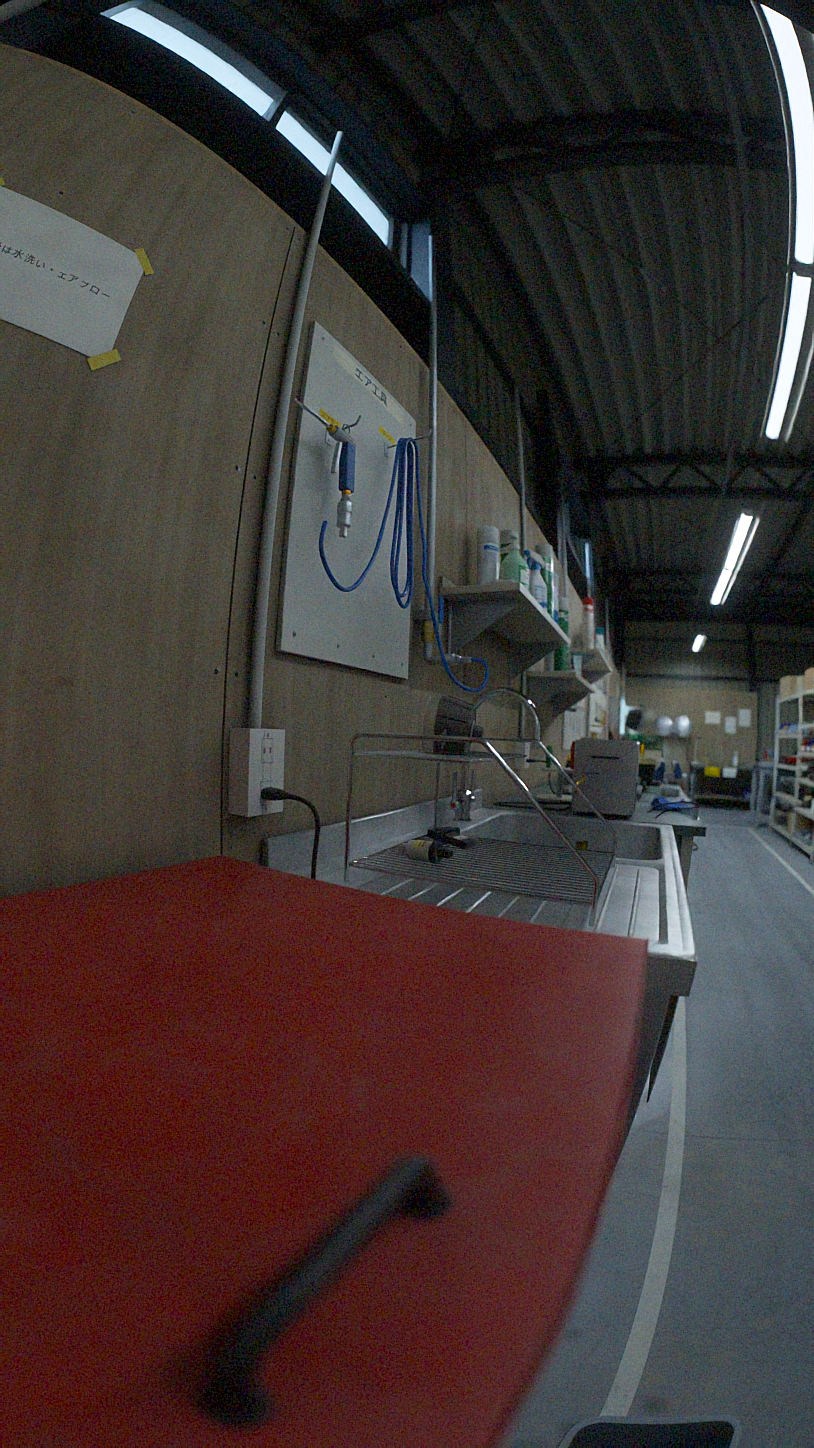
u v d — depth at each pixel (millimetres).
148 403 517
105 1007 258
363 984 332
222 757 700
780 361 1320
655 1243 641
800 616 7502
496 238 1879
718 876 3653
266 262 633
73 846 497
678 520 5514
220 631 679
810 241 619
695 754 8477
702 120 621
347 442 805
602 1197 133
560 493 2799
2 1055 183
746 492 3641
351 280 856
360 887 772
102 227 362
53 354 385
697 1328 359
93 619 506
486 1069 233
